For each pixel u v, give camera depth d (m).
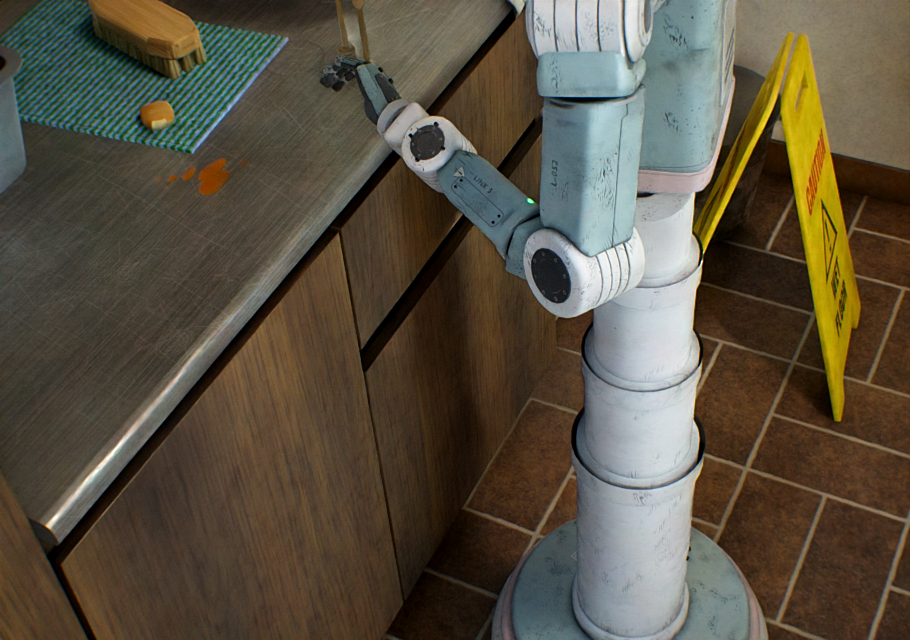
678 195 1.210
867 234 2.571
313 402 1.462
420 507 1.865
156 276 1.265
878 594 1.989
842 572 2.021
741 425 2.244
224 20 1.594
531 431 2.265
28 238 1.319
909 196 2.607
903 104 2.490
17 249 1.308
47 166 1.404
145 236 1.310
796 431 2.227
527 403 2.312
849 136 2.592
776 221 2.616
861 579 2.010
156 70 1.516
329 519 1.591
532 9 0.985
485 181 1.181
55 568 1.124
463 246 1.736
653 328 1.366
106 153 1.414
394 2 1.598
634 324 1.365
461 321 1.806
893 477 2.145
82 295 1.252
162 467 1.215
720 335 2.401
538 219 1.147
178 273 1.266
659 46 1.093
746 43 2.559
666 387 1.422
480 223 1.171
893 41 2.412
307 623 1.619
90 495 1.091
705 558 1.876
